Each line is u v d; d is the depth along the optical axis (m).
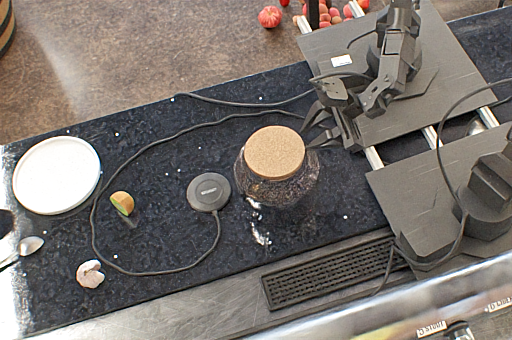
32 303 1.366
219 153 1.552
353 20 1.728
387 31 1.236
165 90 3.033
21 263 1.415
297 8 3.284
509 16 1.759
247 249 1.421
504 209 1.331
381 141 1.526
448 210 1.366
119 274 1.397
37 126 2.947
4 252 1.430
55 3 3.359
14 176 1.513
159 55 3.147
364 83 1.599
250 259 1.408
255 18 3.256
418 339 1.090
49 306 1.362
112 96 3.024
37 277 1.397
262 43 3.168
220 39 3.189
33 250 1.415
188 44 3.178
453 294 1.092
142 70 3.101
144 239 1.439
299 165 1.319
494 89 1.630
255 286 1.391
